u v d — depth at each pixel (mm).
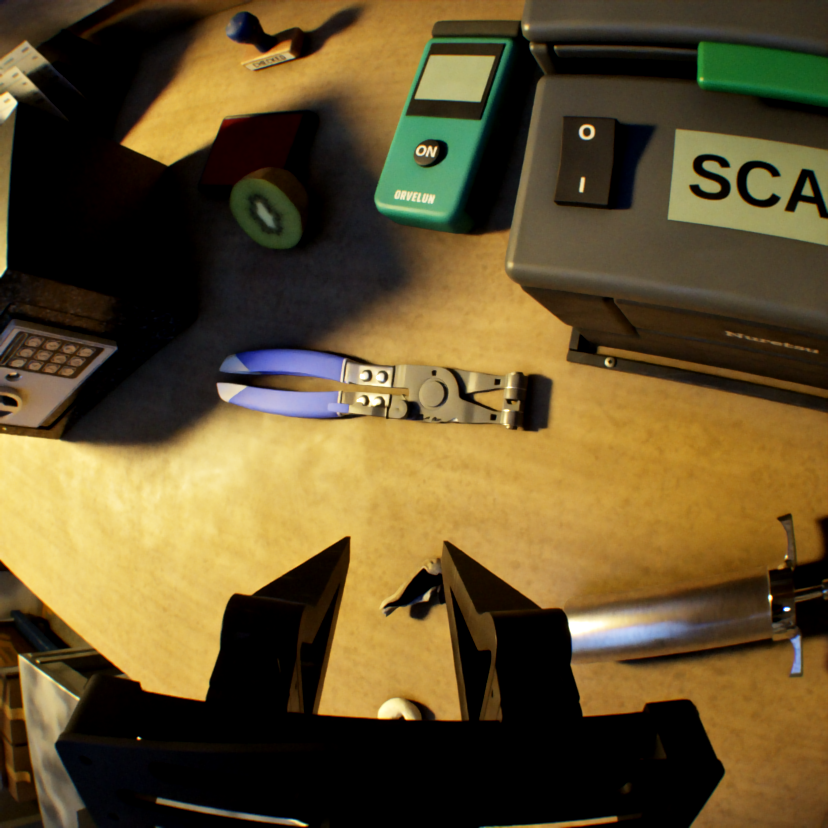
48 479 576
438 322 370
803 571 255
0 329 381
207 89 516
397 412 363
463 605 184
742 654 264
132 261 435
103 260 408
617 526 306
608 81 198
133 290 424
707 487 285
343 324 404
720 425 285
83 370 467
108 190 440
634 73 210
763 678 256
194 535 453
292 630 146
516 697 136
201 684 439
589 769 108
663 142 187
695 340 234
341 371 387
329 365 390
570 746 125
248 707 130
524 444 336
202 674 439
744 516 274
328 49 444
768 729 249
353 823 108
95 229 412
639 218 190
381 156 404
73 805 639
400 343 381
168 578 465
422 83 359
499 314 351
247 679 136
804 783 232
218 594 436
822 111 158
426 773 107
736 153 174
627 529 304
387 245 394
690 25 163
